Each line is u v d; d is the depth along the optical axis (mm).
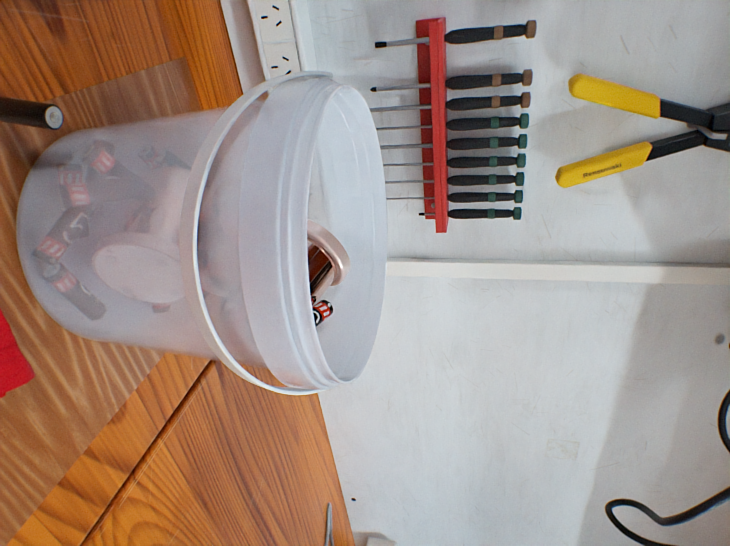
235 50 524
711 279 536
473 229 583
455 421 795
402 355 734
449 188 559
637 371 649
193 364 472
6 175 281
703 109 454
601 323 618
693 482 748
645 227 532
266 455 643
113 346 367
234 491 560
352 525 1081
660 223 526
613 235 546
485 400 749
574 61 455
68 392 328
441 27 430
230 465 549
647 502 801
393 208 591
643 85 454
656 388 658
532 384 707
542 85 474
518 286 615
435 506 957
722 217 507
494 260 597
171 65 425
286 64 485
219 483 527
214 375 510
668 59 437
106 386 362
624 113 471
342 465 949
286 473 712
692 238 527
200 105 471
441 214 537
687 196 503
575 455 775
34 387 303
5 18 279
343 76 513
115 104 362
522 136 482
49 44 307
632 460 751
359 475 956
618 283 580
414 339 710
